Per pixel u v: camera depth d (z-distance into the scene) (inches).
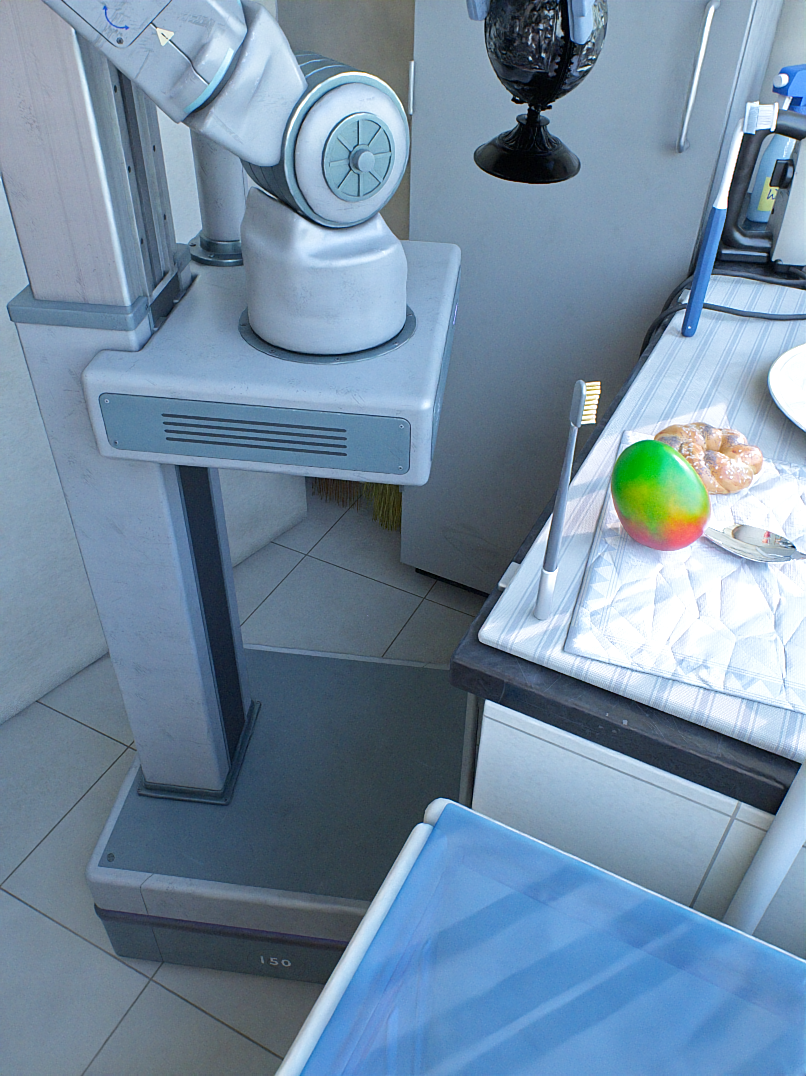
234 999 48.50
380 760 49.19
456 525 67.55
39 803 57.74
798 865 22.34
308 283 27.84
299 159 25.52
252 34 23.29
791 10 49.07
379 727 50.97
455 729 50.99
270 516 76.86
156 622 38.62
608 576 25.93
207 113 23.94
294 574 75.73
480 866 22.35
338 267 27.61
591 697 23.00
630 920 20.66
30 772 59.57
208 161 33.45
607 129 46.17
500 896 22.74
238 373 28.63
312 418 28.34
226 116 24.09
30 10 24.00
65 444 32.84
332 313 28.57
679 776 22.53
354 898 42.88
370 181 26.90
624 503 25.79
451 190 52.14
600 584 25.65
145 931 46.27
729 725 21.87
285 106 24.91
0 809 57.32
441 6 46.50
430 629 70.99
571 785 24.78
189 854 44.48
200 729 43.29
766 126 32.31
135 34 22.06
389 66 61.39
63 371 30.77
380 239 28.59
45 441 55.09
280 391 28.03
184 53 22.83
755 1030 20.81
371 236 28.49
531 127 30.44
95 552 36.30
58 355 30.37
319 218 27.24
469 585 70.67
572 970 23.20
